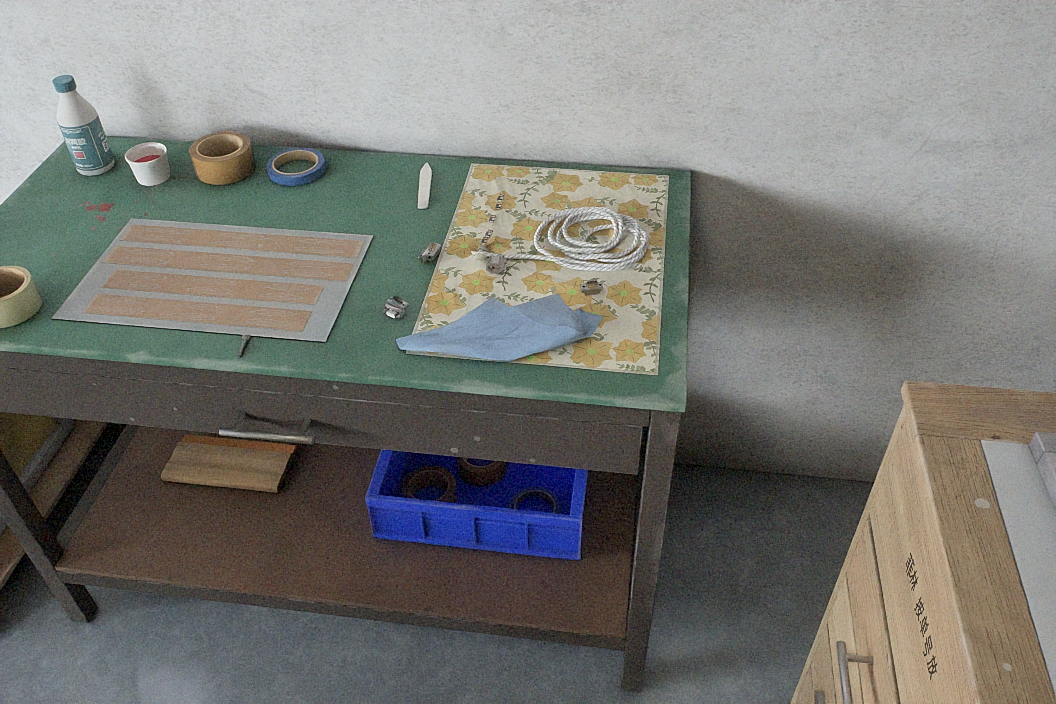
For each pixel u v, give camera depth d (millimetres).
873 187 1604
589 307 1349
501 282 1397
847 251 1701
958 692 889
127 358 1298
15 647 1845
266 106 1669
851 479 2118
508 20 1494
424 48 1548
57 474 2072
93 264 1451
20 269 1365
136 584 1743
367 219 1529
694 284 1803
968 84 1457
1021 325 1757
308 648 1831
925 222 1636
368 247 1471
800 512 2054
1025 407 1079
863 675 1214
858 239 1680
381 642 1838
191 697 1760
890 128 1525
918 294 1743
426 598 1682
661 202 1548
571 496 1833
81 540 1791
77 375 1353
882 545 1185
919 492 1056
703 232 1718
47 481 2057
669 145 1605
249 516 1826
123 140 1737
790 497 2086
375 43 1555
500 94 1586
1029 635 864
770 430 2048
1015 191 1570
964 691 875
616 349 1282
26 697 1766
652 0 1439
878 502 1219
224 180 1610
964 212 1611
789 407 1992
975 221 1620
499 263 1401
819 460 2091
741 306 1823
